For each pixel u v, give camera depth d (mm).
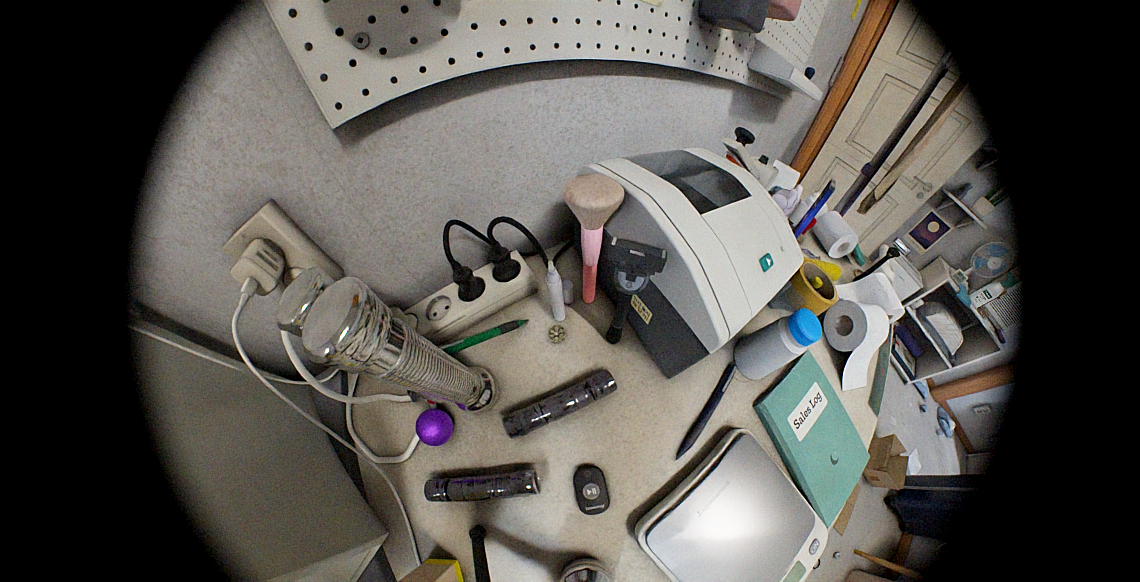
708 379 236
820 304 232
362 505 141
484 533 148
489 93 162
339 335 63
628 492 177
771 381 225
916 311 580
